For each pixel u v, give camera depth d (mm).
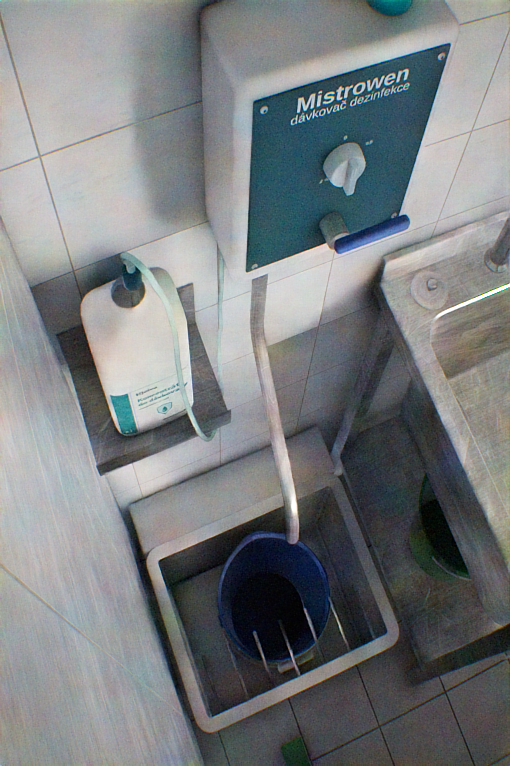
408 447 1928
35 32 624
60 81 680
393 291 1282
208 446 1643
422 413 1380
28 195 787
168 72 727
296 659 1670
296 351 1418
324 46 652
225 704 1848
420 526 1625
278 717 1868
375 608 1688
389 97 711
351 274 1250
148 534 1707
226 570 1738
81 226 867
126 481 1614
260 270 891
